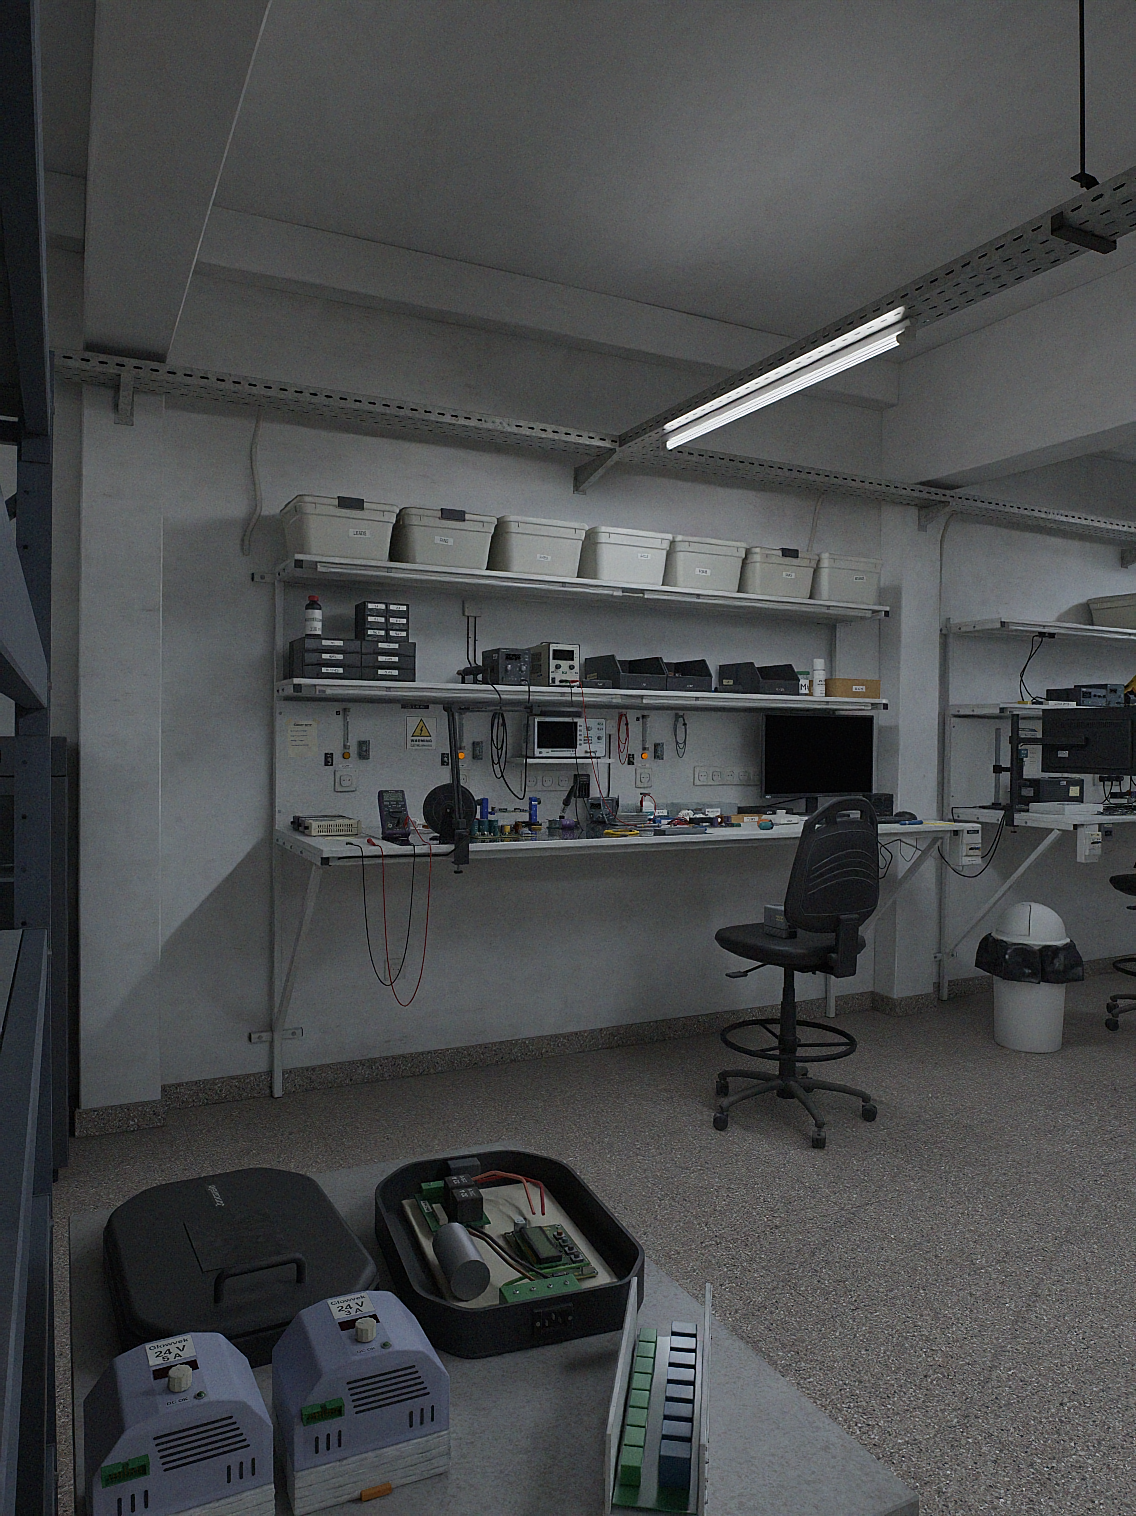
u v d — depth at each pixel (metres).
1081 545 5.597
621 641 4.302
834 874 3.266
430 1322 0.978
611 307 4.117
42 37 2.572
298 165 3.182
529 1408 0.888
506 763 4.007
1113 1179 3.019
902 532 4.805
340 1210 1.262
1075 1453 1.835
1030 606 5.419
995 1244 2.626
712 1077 3.939
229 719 3.599
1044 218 2.199
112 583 3.283
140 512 3.317
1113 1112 3.574
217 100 1.900
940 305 2.573
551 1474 0.807
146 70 1.810
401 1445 0.791
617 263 3.841
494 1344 0.964
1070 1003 5.084
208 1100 3.573
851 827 3.290
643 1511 0.759
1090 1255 2.566
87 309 2.862
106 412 3.264
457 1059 3.990
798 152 3.083
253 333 3.609
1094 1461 1.813
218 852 3.590
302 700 3.712
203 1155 3.141
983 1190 2.948
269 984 3.677
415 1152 3.193
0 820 3.237
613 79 2.746
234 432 3.587
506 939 4.091
